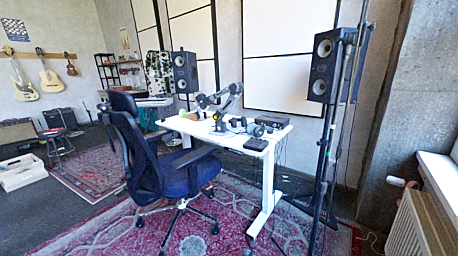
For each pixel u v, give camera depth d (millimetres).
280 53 1763
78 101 4367
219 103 2537
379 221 1304
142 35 3252
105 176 2182
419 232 723
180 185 1123
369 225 1356
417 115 1021
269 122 1372
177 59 1934
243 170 2197
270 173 1311
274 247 1242
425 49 933
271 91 1937
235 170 2196
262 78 1961
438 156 985
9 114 3526
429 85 959
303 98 1742
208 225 1438
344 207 1568
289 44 1683
